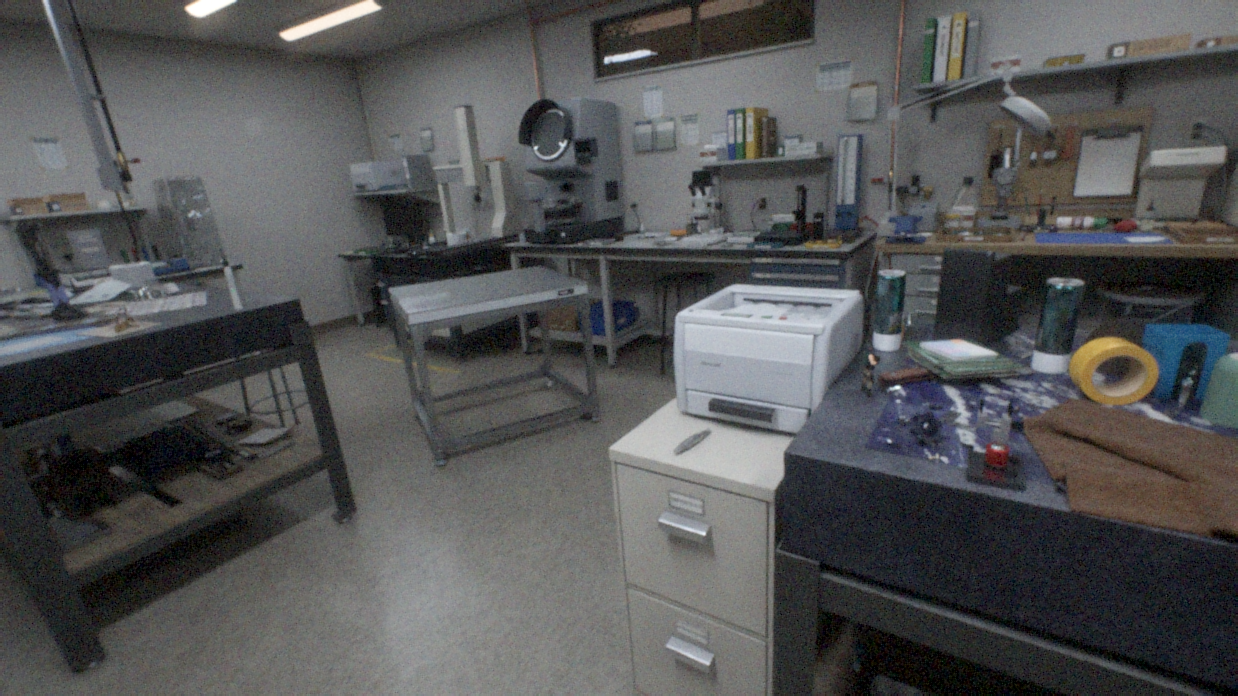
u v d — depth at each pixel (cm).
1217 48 228.3
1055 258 299.1
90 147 405.0
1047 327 114.6
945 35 276.3
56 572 164.6
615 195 421.9
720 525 116.6
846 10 319.8
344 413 357.2
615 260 447.2
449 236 458.8
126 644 183.3
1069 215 291.6
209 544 232.9
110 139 413.4
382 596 195.9
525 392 368.7
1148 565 71.1
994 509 79.2
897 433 97.3
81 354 164.4
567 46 423.4
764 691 123.7
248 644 179.5
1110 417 96.3
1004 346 133.9
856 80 327.4
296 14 400.8
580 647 168.8
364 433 326.1
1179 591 70.2
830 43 329.0
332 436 230.1
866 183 340.6
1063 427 90.8
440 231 562.5
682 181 405.3
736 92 366.3
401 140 553.7
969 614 87.2
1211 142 257.9
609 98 417.2
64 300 206.2
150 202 436.7
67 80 391.4
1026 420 95.1
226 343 195.2
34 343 170.6
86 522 184.5
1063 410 100.0
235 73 473.9
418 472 277.6
